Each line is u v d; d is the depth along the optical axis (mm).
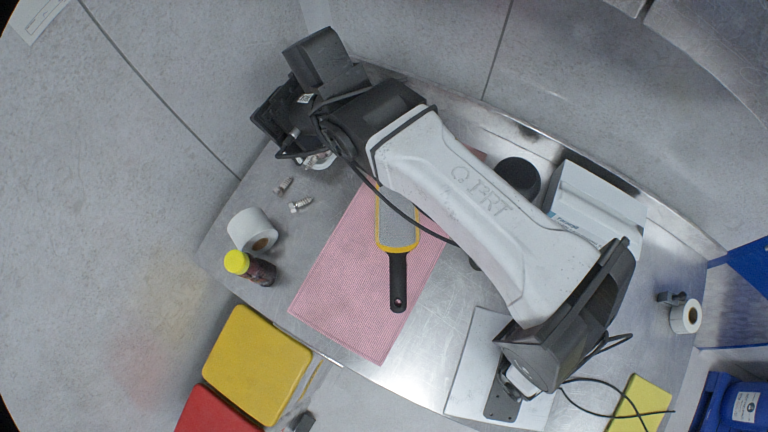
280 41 657
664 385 494
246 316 877
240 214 572
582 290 200
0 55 125
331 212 664
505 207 194
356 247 634
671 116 444
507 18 497
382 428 1258
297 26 679
